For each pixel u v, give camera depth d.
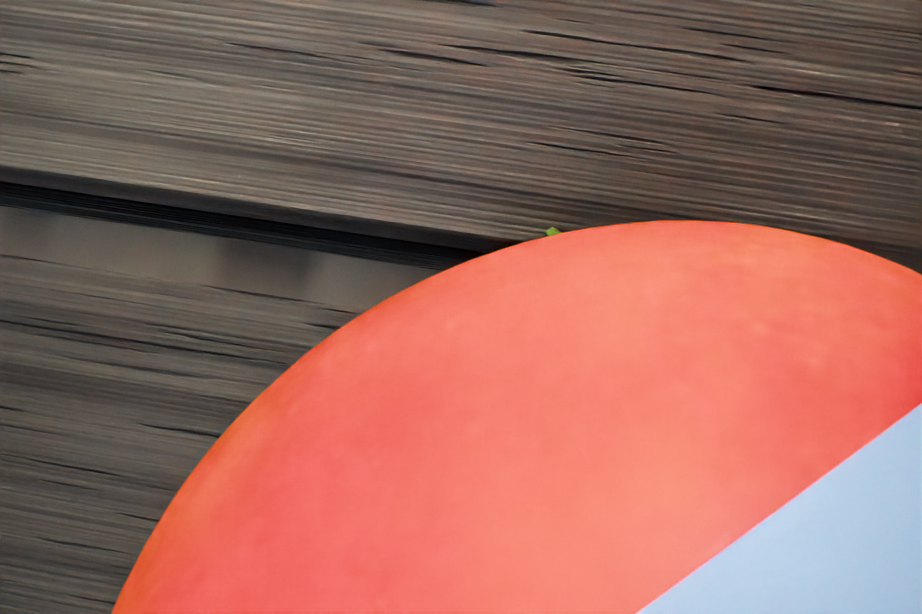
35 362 0.123
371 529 0.081
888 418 0.079
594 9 0.104
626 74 0.105
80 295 0.120
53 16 0.111
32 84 0.113
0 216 0.120
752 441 0.077
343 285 0.117
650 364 0.081
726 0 0.102
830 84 0.103
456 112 0.108
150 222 0.120
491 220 0.111
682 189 0.108
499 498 0.078
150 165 0.114
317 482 0.085
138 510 0.126
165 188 0.114
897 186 0.105
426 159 0.110
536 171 0.109
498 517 0.077
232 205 0.115
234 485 0.089
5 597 0.131
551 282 0.087
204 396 0.121
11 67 0.113
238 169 0.112
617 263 0.087
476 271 0.092
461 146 0.109
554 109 0.107
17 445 0.126
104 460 0.125
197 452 0.123
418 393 0.085
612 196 0.109
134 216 0.120
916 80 0.102
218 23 0.109
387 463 0.083
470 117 0.108
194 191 0.114
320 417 0.088
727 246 0.088
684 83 0.105
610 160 0.108
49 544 0.129
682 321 0.082
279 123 0.111
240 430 0.093
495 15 0.105
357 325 0.094
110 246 0.119
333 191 0.112
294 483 0.086
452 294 0.090
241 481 0.089
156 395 0.122
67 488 0.126
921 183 0.105
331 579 0.080
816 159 0.105
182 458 0.123
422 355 0.087
